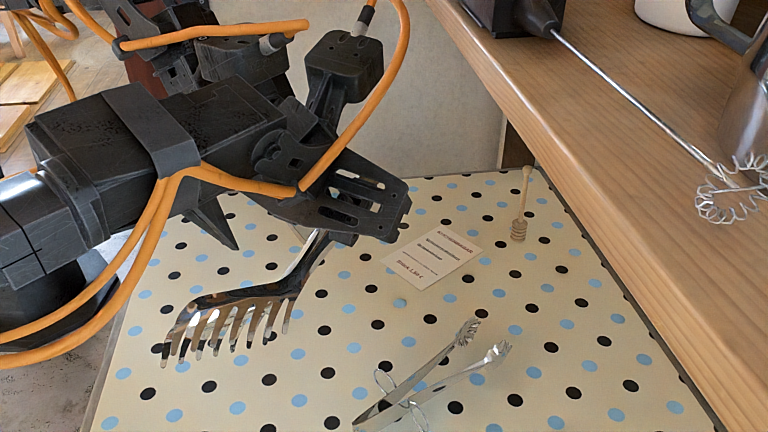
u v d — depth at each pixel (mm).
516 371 601
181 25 413
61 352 285
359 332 647
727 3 286
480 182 896
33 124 286
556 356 617
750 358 130
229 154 309
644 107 200
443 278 718
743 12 333
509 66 271
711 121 223
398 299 689
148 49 417
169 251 767
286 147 333
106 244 945
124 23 417
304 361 615
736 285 149
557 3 293
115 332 653
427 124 1096
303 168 362
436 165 1151
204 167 288
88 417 564
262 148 323
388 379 595
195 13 425
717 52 283
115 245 943
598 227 187
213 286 711
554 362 610
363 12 436
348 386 588
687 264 156
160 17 415
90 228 268
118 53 419
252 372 604
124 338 644
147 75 972
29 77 3179
